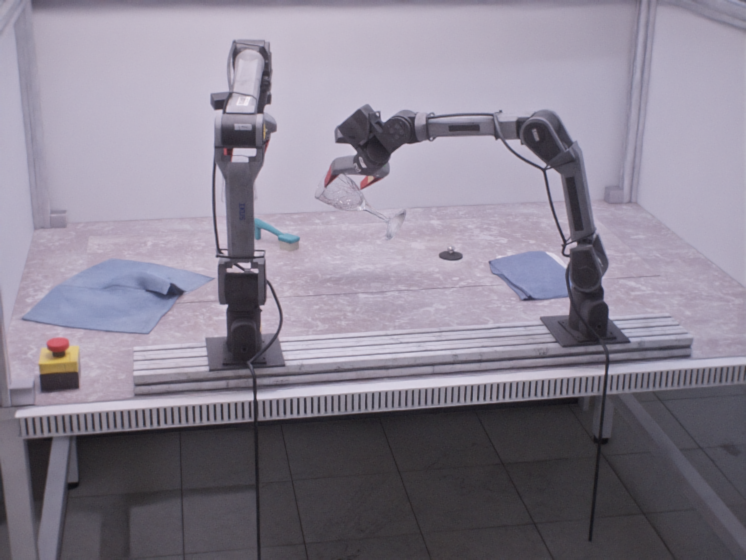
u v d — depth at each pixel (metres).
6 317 2.309
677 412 3.610
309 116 2.947
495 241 2.849
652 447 3.012
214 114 2.900
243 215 2.014
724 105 2.642
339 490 3.160
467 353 2.162
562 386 2.181
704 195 2.763
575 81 3.047
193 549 2.895
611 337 2.209
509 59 2.991
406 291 2.542
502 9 2.940
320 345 2.179
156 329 2.333
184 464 3.274
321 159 2.994
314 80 2.916
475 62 2.977
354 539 2.951
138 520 3.011
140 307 2.427
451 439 3.430
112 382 2.112
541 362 2.199
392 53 2.928
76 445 3.142
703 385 2.236
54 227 2.889
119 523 2.996
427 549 2.916
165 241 2.811
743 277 2.597
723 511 2.691
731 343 2.315
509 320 2.403
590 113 3.087
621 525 3.025
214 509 3.064
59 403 2.034
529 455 3.351
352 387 2.116
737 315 2.447
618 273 2.661
